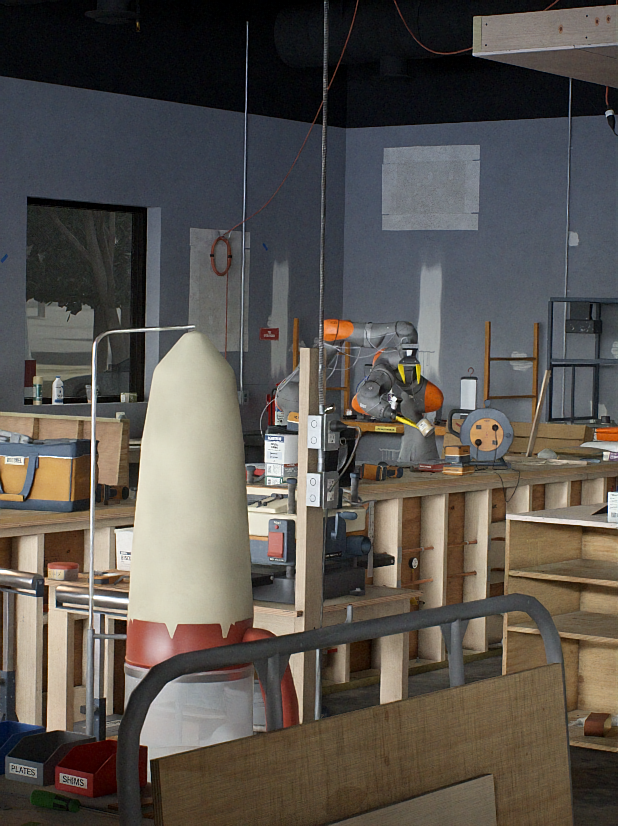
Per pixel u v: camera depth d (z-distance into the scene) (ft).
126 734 9.436
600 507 27.128
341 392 55.530
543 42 25.003
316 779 10.443
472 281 52.896
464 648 34.202
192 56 49.933
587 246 50.822
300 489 20.701
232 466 18.069
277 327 53.140
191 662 9.799
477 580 34.013
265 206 52.516
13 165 45.189
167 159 49.355
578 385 51.078
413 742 11.167
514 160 52.037
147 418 18.230
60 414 46.746
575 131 50.943
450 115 53.175
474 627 34.071
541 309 51.669
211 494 17.922
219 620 17.934
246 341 52.124
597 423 50.489
